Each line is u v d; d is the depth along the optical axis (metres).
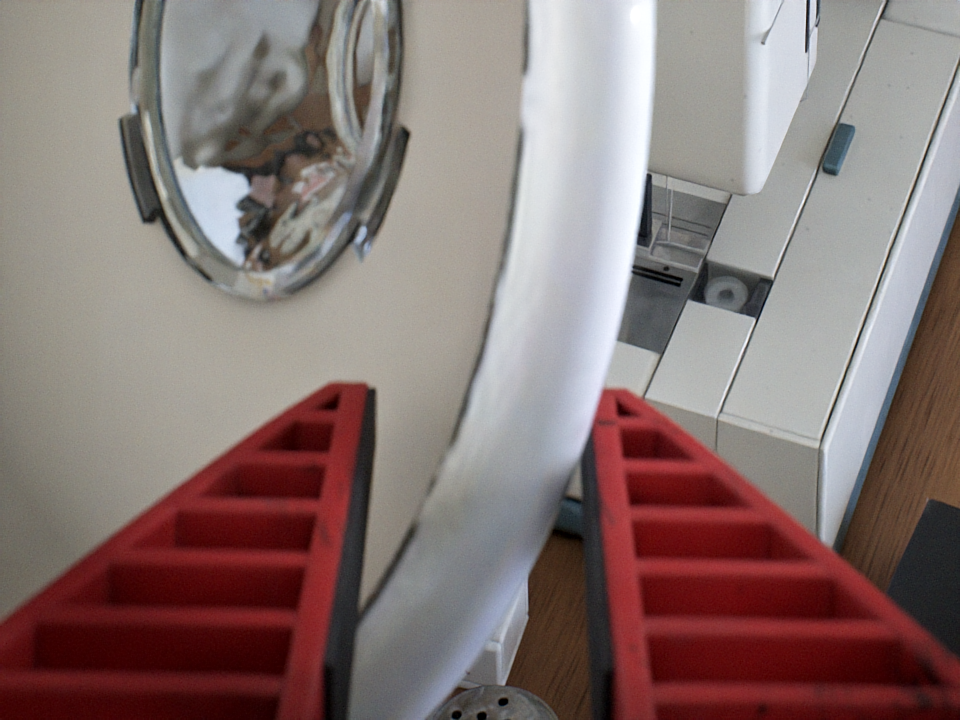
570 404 0.312
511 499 0.315
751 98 1.172
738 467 1.248
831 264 1.309
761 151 1.187
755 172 1.189
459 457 0.313
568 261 0.310
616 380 1.257
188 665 0.264
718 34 1.162
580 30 0.309
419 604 0.320
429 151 0.350
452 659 0.322
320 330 0.361
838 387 1.254
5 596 0.386
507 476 0.314
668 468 0.313
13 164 0.398
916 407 1.369
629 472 0.312
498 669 1.237
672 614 0.282
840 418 1.244
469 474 0.314
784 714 0.250
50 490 0.386
